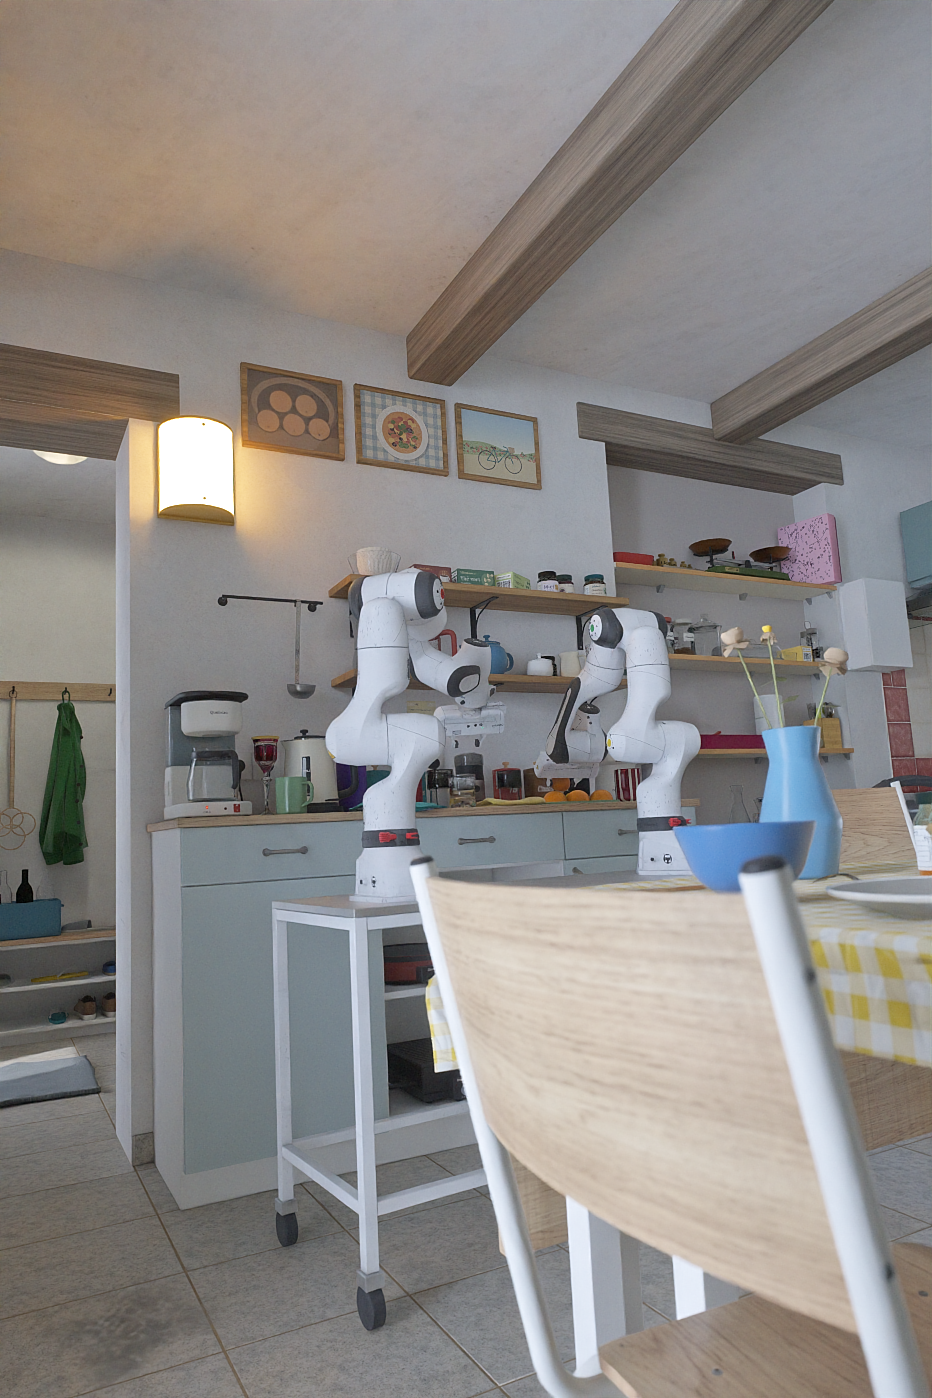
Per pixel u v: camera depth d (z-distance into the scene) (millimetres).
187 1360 1512
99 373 2722
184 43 2004
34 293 2669
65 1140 2706
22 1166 2499
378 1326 1565
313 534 2962
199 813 2340
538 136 2327
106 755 4743
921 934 569
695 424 3814
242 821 2269
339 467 3038
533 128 2299
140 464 2739
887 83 2215
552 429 3467
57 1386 1458
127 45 2002
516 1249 646
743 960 369
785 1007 350
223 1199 2181
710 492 4047
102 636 4817
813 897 892
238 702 2454
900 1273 771
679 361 3501
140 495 2726
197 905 2202
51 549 4763
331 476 3020
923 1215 1909
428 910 655
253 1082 2203
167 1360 1515
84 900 4599
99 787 4706
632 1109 435
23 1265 1895
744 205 2629
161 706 2668
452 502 3219
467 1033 631
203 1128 2137
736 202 2615
